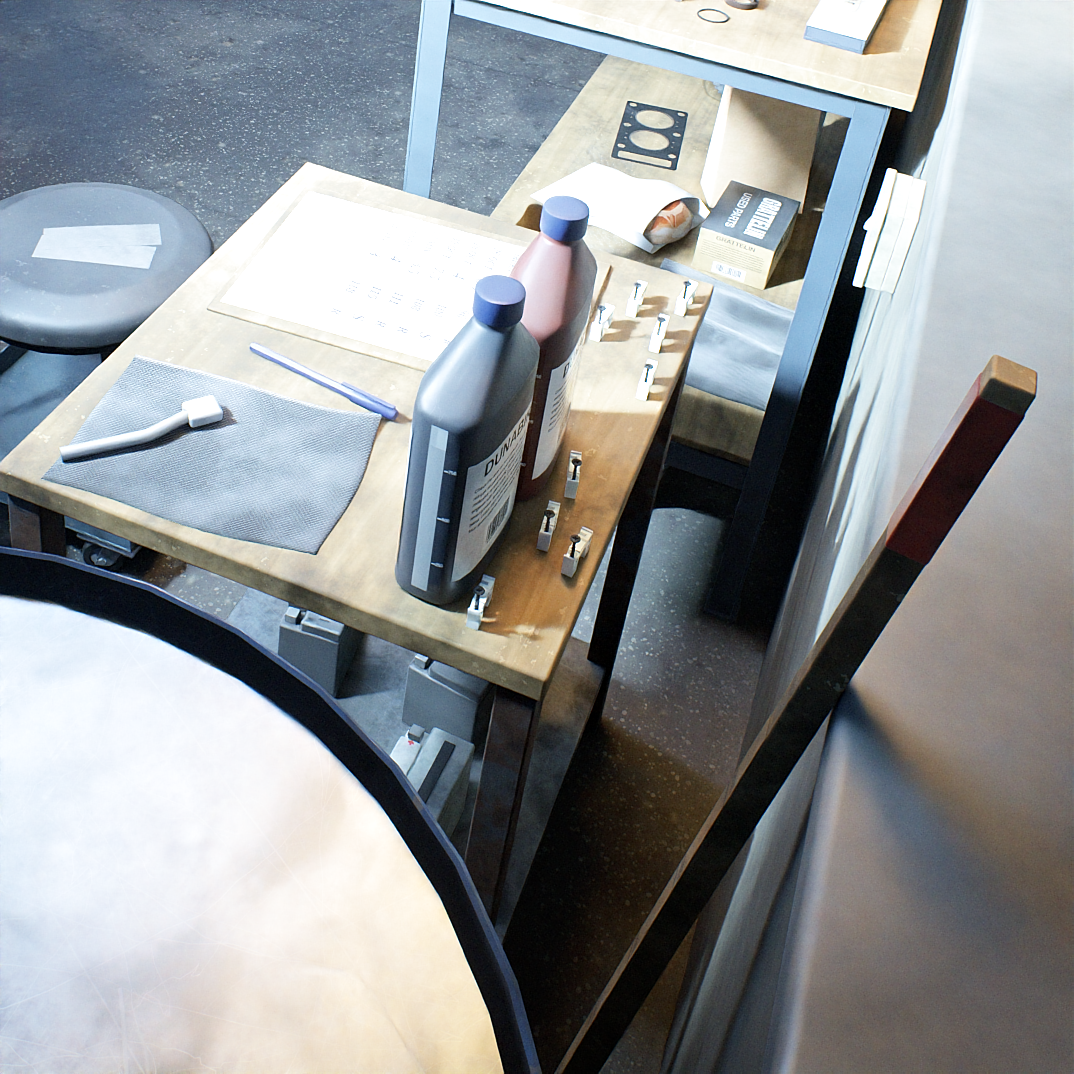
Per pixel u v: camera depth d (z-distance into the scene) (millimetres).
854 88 1424
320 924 565
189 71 2977
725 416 1797
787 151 2184
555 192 2203
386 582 1005
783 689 1179
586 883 1526
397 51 3159
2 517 1877
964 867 577
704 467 1758
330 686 1538
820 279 1565
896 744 624
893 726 632
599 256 1384
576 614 1006
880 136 1459
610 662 1617
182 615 670
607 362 1244
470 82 3070
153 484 1061
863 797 599
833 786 604
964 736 632
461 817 1444
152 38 3087
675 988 1442
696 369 1862
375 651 1608
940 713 641
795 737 665
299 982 546
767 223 2069
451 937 566
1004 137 1129
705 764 1667
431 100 1643
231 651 664
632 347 1266
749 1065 618
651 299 1332
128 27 3120
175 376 1167
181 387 1157
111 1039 522
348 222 1381
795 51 1465
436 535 952
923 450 793
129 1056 518
